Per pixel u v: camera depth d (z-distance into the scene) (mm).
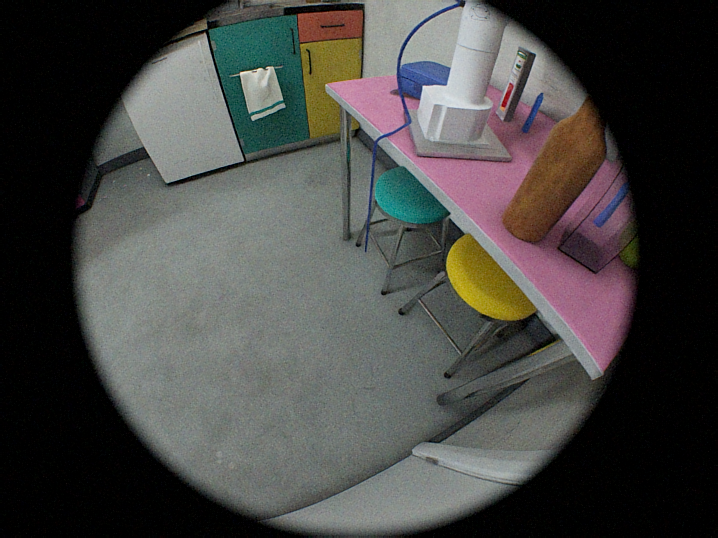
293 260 1233
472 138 499
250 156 1730
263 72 1262
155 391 847
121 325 995
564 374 583
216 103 1326
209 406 835
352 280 1171
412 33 409
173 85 1147
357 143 1905
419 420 832
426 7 887
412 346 992
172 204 1471
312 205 1474
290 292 1127
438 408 855
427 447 675
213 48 1103
